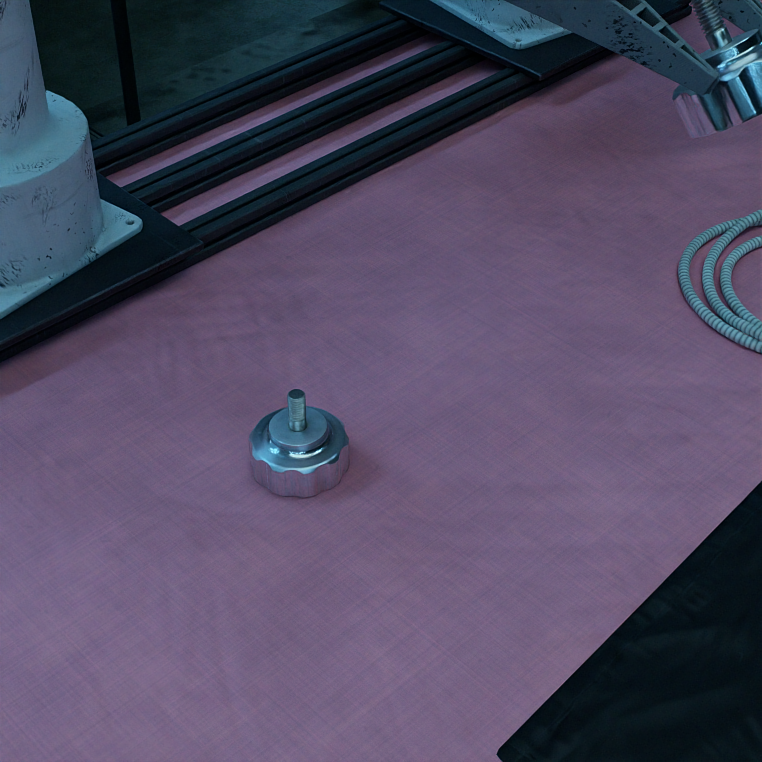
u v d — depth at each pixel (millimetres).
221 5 3168
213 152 953
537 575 677
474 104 1009
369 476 731
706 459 740
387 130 974
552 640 645
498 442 751
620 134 1009
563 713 612
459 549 690
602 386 788
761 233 908
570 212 928
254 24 3090
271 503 716
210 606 662
